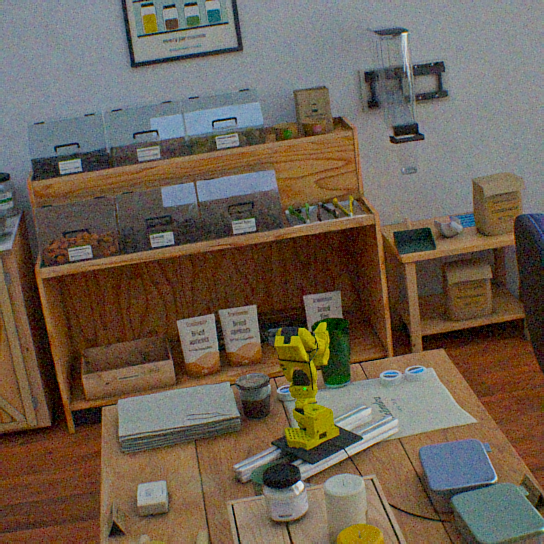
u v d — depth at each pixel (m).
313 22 4.464
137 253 4.100
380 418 2.402
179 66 4.448
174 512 2.140
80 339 4.723
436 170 4.727
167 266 4.674
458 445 2.128
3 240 4.096
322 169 4.371
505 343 4.555
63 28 4.338
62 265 4.080
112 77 4.426
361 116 4.611
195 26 4.398
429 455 2.107
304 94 4.424
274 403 2.542
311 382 2.264
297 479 1.764
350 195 4.419
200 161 4.297
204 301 4.743
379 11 4.484
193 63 4.452
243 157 4.315
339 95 4.572
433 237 4.519
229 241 4.132
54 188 4.253
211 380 4.351
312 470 2.203
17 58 4.350
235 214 4.288
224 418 2.416
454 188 4.763
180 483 2.246
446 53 4.574
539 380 4.191
